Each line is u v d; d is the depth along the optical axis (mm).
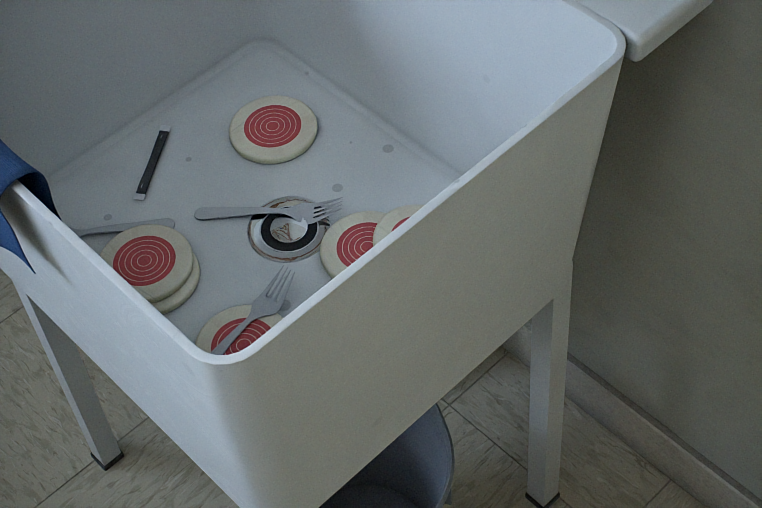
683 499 1744
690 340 1535
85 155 1440
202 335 1275
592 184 1490
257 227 1367
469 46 1247
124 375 1204
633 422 1740
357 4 1354
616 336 1661
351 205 1380
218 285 1324
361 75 1430
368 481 1774
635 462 1782
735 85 1209
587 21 1098
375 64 1395
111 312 1034
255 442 1011
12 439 1857
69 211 1396
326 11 1409
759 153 1241
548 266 1248
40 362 1936
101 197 1406
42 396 1899
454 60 1279
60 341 1552
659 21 1086
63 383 1636
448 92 1319
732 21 1161
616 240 1524
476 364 1271
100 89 1406
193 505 1777
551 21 1134
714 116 1258
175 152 1441
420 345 1127
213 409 976
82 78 1379
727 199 1321
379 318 1024
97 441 1755
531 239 1167
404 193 1387
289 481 1099
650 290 1534
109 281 953
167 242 1338
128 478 1808
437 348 1162
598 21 1089
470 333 1202
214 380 921
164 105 1485
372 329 1027
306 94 1486
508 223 1102
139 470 1815
